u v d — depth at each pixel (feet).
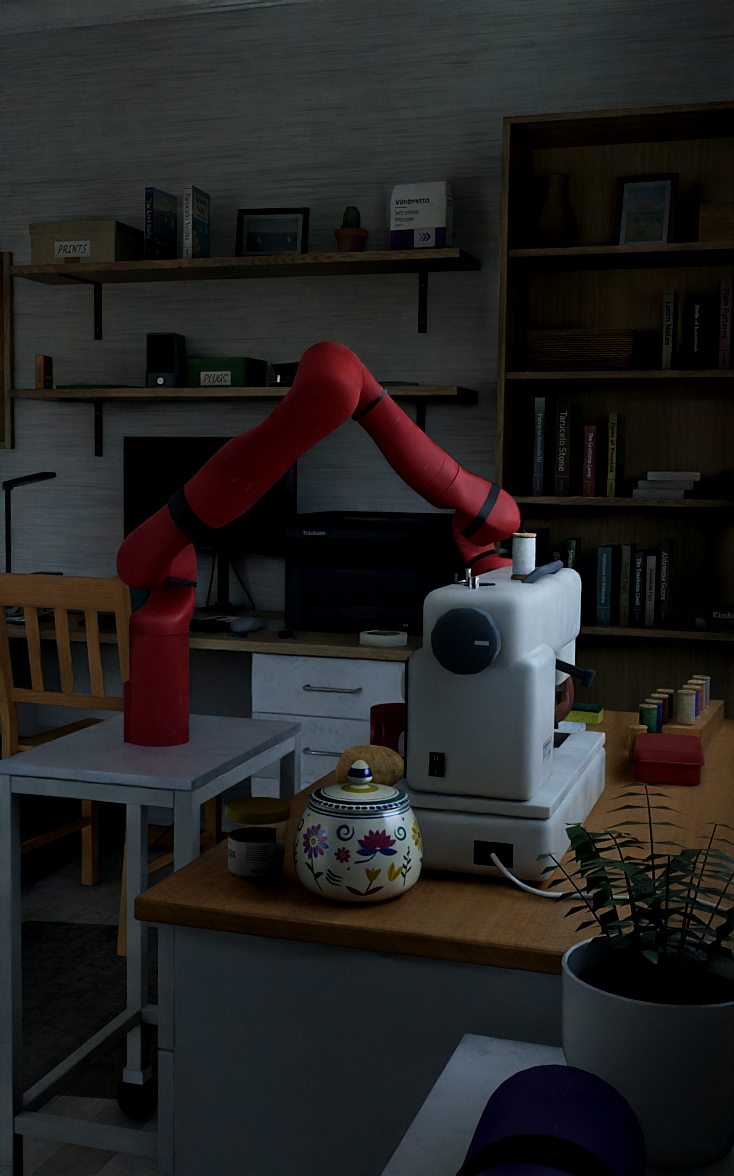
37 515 13.588
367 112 12.201
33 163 13.310
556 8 11.605
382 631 10.588
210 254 12.786
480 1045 3.834
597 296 11.568
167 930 4.342
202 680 12.833
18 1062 6.481
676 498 10.748
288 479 12.029
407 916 4.142
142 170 12.945
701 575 11.465
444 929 4.029
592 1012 3.160
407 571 10.835
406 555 11.931
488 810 4.451
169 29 12.750
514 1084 2.865
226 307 12.774
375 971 4.120
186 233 12.209
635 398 11.530
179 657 6.745
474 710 4.441
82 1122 6.413
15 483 12.132
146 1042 7.837
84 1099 8.048
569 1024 3.252
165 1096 4.390
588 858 3.258
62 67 13.133
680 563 11.513
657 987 3.340
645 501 10.705
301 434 6.026
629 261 11.062
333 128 12.313
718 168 11.180
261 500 12.146
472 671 4.356
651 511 11.558
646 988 3.337
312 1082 4.214
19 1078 6.495
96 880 12.161
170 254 12.637
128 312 13.102
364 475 12.463
